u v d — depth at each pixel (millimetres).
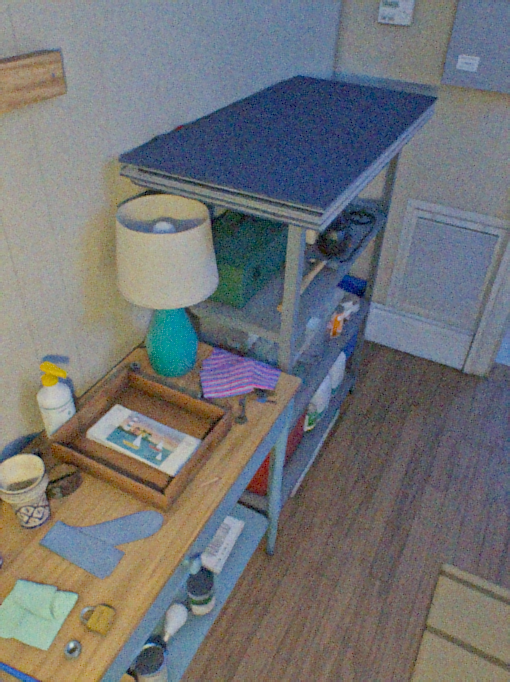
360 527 2007
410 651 1669
